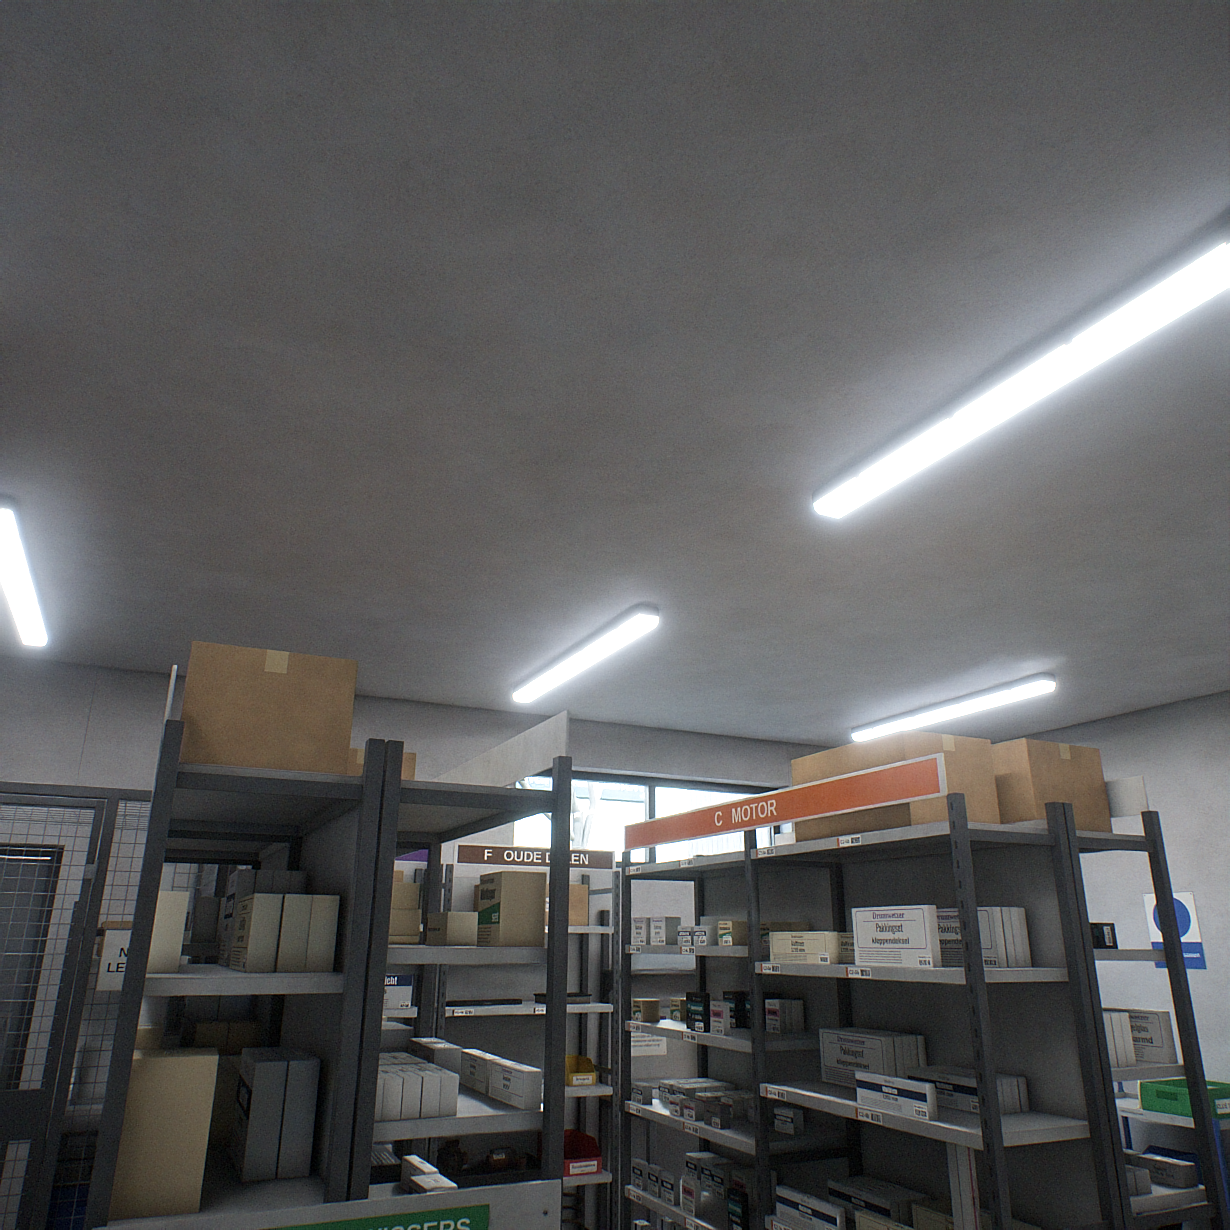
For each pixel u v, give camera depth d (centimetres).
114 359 231.0
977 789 281.5
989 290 204.7
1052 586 374.0
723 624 421.1
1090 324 209.8
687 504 305.8
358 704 544.9
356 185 177.3
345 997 172.8
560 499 302.8
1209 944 514.3
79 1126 433.6
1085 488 293.4
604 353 227.5
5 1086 441.9
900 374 235.2
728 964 403.3
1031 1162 259.3
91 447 272.5
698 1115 344.9
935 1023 296.8
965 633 431.3
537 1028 535.2
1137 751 568.7
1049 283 202.4
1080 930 256.2
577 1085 500.5
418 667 490.3
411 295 207.4
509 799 198.4
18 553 329.5
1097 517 313.3
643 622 396.2
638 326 217.4
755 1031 314.0
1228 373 233.9
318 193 179.2
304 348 226.3
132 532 329.4
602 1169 495.7
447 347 225.5
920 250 193.0
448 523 320.8
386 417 255.9
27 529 327.5
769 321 215.4
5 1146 432.6
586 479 289.6
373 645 454.2
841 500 283.8
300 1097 187.5
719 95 158.0
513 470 284.3
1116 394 243.1
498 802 197.2
